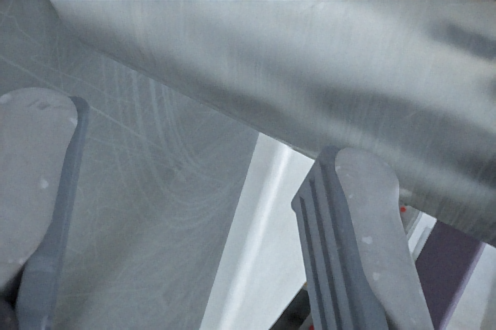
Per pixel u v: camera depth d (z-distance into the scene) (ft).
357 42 0.431
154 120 0.912
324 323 0.319
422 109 0.433
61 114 0.299
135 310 1.187
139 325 1.243
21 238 0.253
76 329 0.997
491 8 0.383
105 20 0.555
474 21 0.389
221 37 0.489
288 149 1.679
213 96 0.565
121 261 1.031
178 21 0.502
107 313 1.077
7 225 0.255
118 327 1.150
